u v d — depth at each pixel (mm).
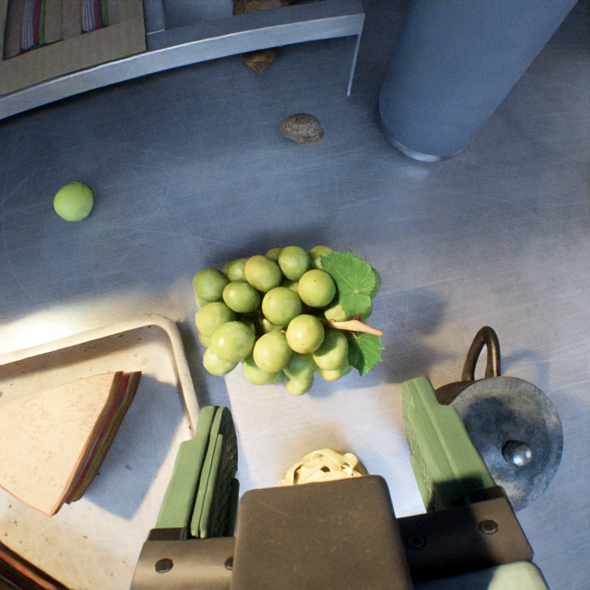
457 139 302
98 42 251
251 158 347
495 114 355
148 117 352
